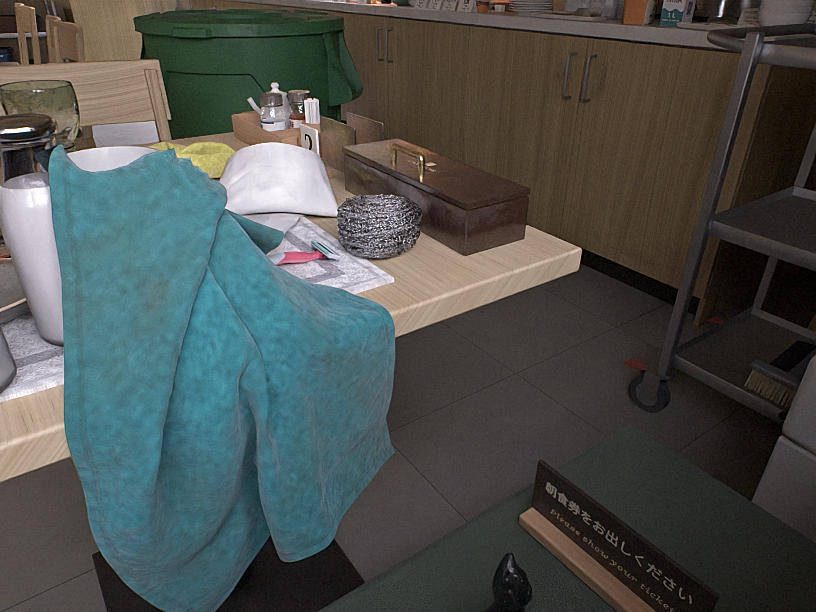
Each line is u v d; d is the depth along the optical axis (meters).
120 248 0.421
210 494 0.466
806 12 1.559
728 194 1.680
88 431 0.396
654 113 1.796
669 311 1.985
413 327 0.547
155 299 0.419
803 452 0.728
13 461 0.381
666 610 0.542
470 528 0.655
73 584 1.078
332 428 0.525
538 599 0.581
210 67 1.780
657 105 1.781
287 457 0.490
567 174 2.140
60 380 0.426
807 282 2.186
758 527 0.660
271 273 0.461
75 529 1.184
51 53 2.872
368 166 0.748
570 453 1.388
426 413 1.509
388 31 2.782
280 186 0.692
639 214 1.939
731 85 1.591
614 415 1.510
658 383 1.458
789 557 0.626
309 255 0.598
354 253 0.613
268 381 0.465
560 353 1.756
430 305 0.549
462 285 0.572
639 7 1.761
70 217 0.402
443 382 1.625
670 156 1.792
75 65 1.359
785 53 1.046
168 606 0.498
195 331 0.435
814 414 0.703
